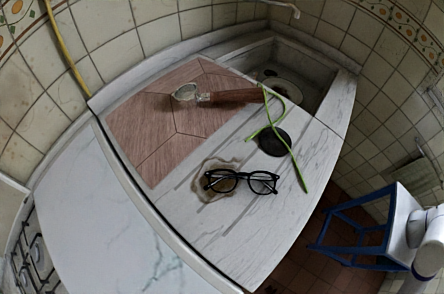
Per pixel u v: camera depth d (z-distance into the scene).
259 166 0.297
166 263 0.192
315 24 0.523
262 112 0.364
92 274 0.154
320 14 0.464
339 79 0.490
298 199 0.267
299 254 0.915
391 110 0.492
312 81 0.704
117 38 0.270
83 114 0.307
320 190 0.276
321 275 0.812
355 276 0.753
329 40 0.537
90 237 0.190
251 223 0.246
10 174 0.123
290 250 0.933
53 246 0.153
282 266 0.876
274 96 0.395
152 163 0.287
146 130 0.324
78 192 0.228
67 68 0.204
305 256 0.904
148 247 0.201
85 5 0.135
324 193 1.146
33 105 0.159
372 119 0.622
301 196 0.270
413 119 0.394
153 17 0.302
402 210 0.358
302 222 0.246
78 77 0.235
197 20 0.418
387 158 0.651
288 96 0.639
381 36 0.318
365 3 0.262
